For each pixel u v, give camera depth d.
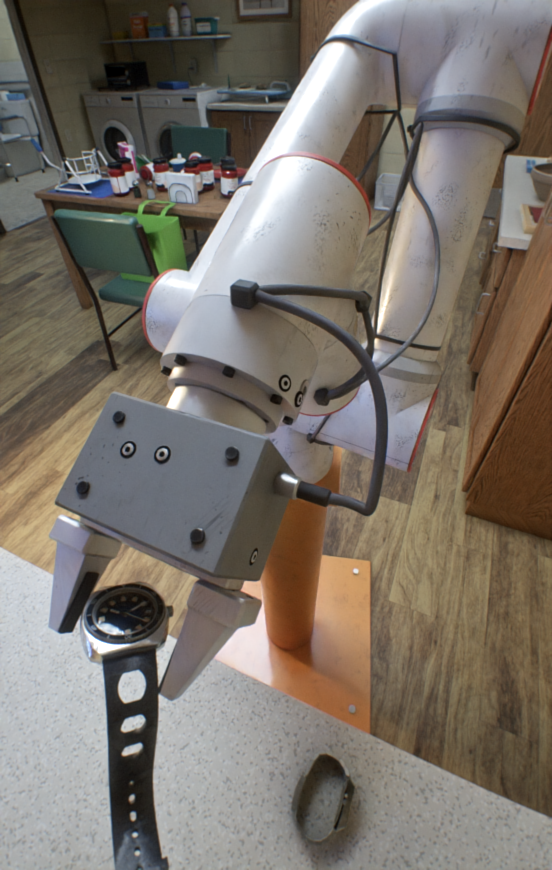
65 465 1.794
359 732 0.409
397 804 0.369
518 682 1.162
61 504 0.183
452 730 1.086
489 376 1.627
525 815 0.359
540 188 1.843
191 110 3.892
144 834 0.164
